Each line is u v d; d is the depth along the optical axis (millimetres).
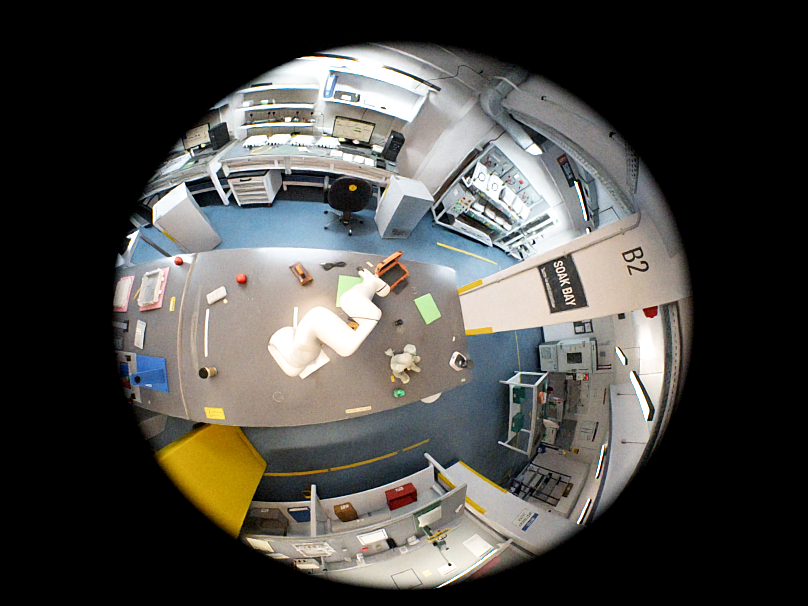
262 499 574
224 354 517
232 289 592
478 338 2595
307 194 1711
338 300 864
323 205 1802
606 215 1248
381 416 1591
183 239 556
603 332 2387
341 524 506
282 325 705
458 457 1902
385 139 1335
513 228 2920
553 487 1401
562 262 594
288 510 572
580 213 2079
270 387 606
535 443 1713
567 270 574
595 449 1531
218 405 423
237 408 480
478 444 2142
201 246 833
